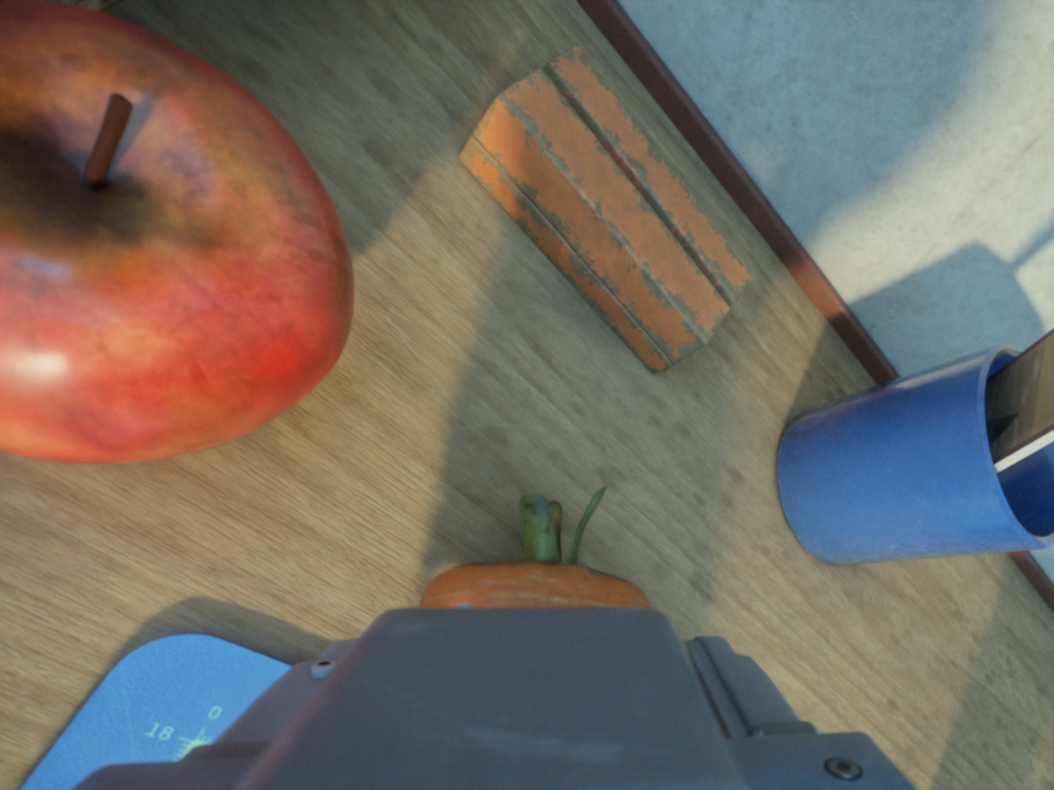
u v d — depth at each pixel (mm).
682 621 213
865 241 263
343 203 162
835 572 271
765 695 107
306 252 95
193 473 133
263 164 91
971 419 189
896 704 285
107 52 80
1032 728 371
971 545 209
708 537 226
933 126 217
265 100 154
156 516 128
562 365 198
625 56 236
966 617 340
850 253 271
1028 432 180
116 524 124
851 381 303
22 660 113
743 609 232
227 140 87
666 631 61
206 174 85
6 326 73
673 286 195
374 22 175
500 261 189
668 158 244
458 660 51
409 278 170
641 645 57
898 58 205
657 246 193
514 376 186
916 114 216
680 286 197
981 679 340
